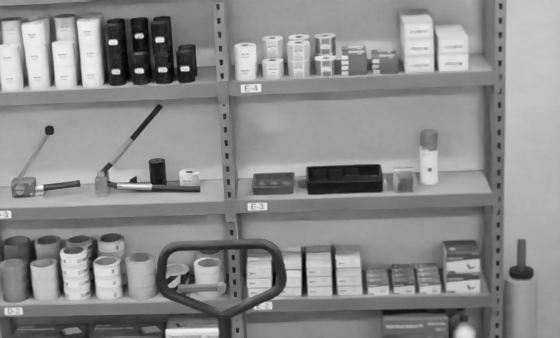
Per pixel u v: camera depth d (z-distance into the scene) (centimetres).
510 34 452.5
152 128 479.5
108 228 494.9
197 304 341.3
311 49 462.6
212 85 445.0
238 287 469.1
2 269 481.4
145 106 477.0
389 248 484.0
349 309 466.5
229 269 467.2
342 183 454.9
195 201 460.9
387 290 464.9
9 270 480.0
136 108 477.7
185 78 447.6
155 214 463.3
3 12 471.6
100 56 451.1
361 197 452.0
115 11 466.5
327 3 456.5
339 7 456.4
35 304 481.4
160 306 475.1
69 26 456.6
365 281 478.1
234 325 474.3
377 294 465.9
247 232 488.7
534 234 475.5
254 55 444.0
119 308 477.3
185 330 480.0
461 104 462.7
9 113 484.2
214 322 484.0
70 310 480.0
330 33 452.1
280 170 479.0
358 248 478.6
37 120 483.8
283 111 471.4
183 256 495.1
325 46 447.0
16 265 488.9
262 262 473.0
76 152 486.2
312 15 458.5
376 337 496.7
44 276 479.0
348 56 438.5
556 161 465.5
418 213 478.2
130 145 470.1
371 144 471.6
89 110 480.1
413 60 435.9
